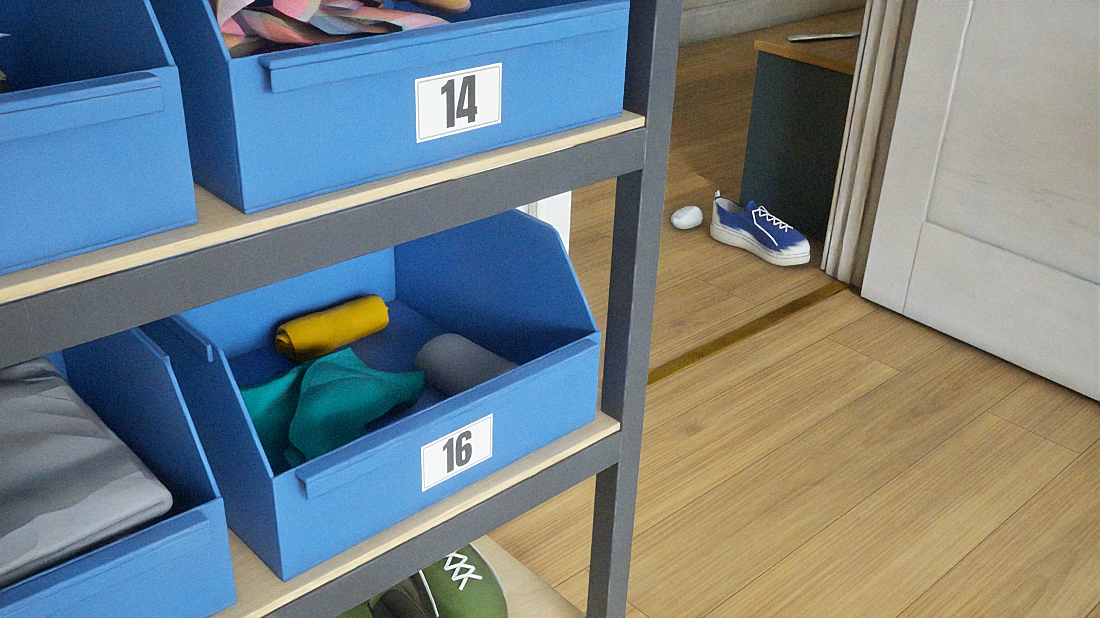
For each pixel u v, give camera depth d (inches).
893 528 65.96
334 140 30.16
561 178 36.30
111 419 39.29
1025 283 81.29
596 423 44.41
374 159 31.37
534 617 52.70
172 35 29.17
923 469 71.58
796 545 64.20
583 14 34.04
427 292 50.94
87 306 26.25
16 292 25.03
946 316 87.44
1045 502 68.87
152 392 34.37
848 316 90.80
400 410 44.45
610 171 37.92
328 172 30.42
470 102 33.06
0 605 28.14
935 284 87.39
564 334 44.18
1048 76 75.95
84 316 26.29
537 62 34.40
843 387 80.52
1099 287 77.01
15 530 30.43
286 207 29.71
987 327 84.84
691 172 120.47
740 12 179.56
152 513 31.86
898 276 89.93
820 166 102.08
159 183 27.31
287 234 29.50
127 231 27.18
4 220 24.93
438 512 38.90
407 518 38.54
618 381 43.81
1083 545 65.20
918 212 86.71
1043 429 76.44
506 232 44.98
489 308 47.57
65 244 26.17
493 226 45.52
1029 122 77.96
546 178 35.79
